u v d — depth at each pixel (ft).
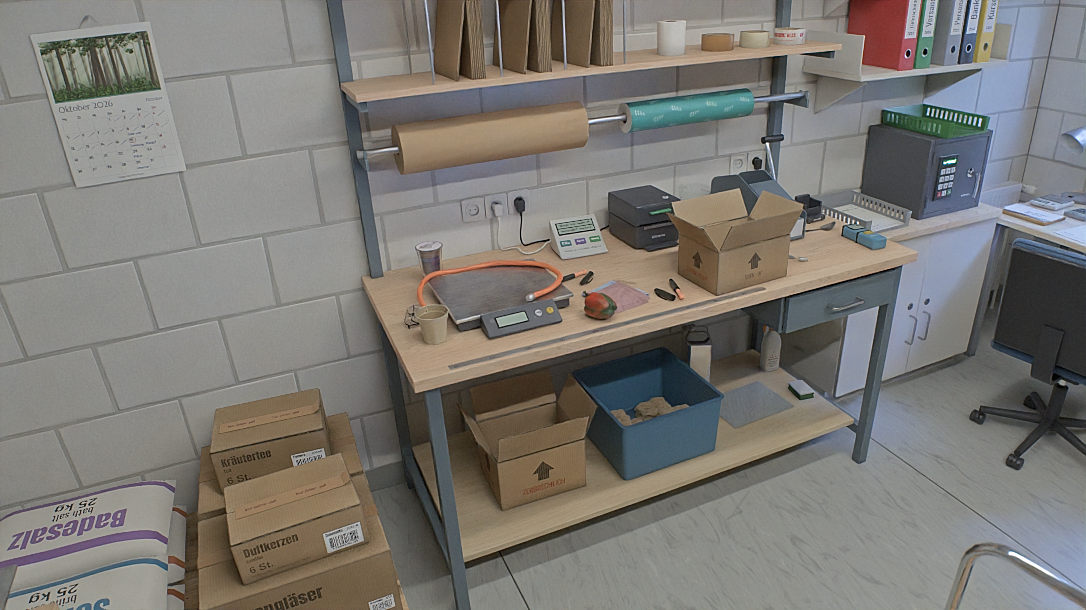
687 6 8.162
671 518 8.327
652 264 7.735
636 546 7.954
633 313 6.699
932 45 8.586
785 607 7.074
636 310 6.752
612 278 7.448
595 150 8.415
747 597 7.220
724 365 10.240
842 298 7.546
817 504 8.395
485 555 7.939
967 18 8.655
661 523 8.262
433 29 7.136
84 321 6.845
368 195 7.368
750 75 8.878
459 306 6.651
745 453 8.414
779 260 7.147
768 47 7.851
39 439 7.092
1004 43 9.202
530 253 8.151
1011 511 8.059
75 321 6.810
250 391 7.837
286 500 6.185
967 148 9.388
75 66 5.989
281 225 7.284
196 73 6.427
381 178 7.519
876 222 9.437
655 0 7.974
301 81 6.829
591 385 8.959
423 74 7.046
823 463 9.067
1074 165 11.062
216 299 7.299
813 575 7.424
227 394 7.741
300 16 6.602
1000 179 11.703
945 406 10.029
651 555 7.820
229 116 6.690
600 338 6.377
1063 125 11.078
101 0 5.904
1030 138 11.632
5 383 6.754
